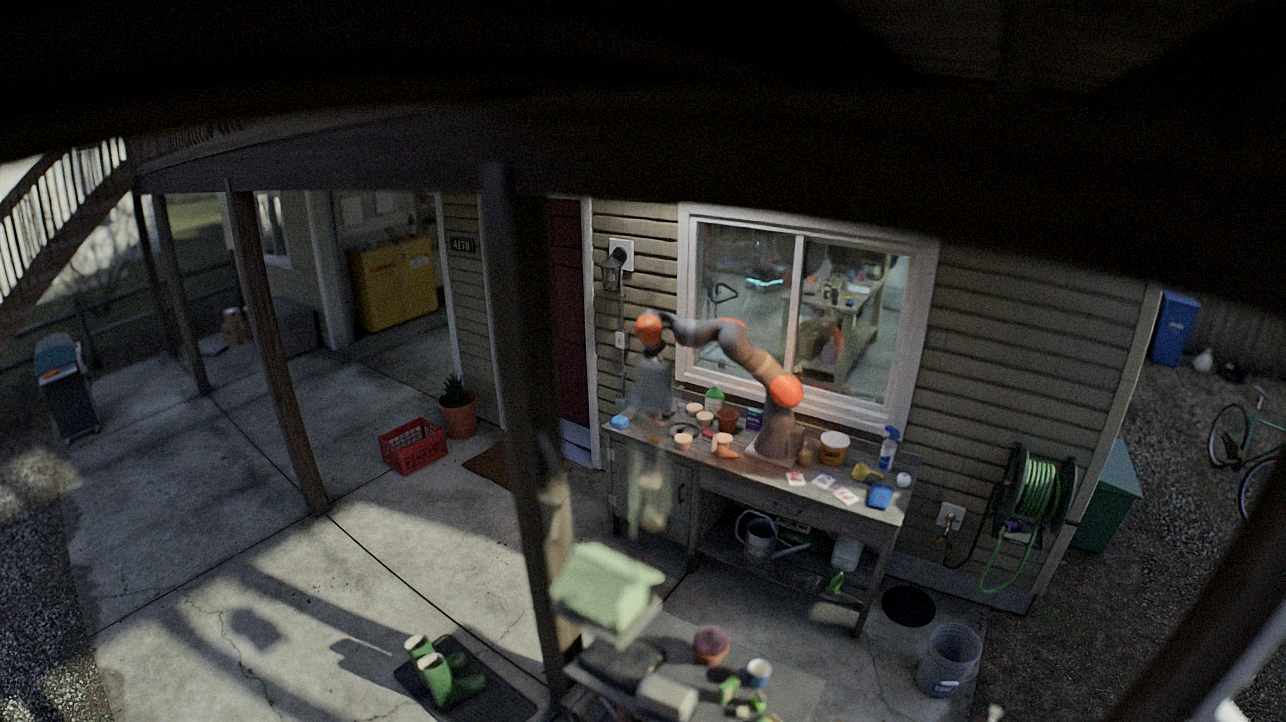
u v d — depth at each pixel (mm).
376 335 6924
